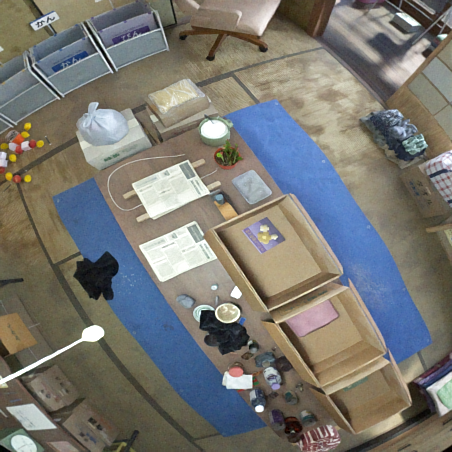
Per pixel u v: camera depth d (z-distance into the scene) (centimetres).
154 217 136.1
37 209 197.9
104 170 142.9
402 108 192.5
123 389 178.2
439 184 160.8
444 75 132.9
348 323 130.4
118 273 190.5
